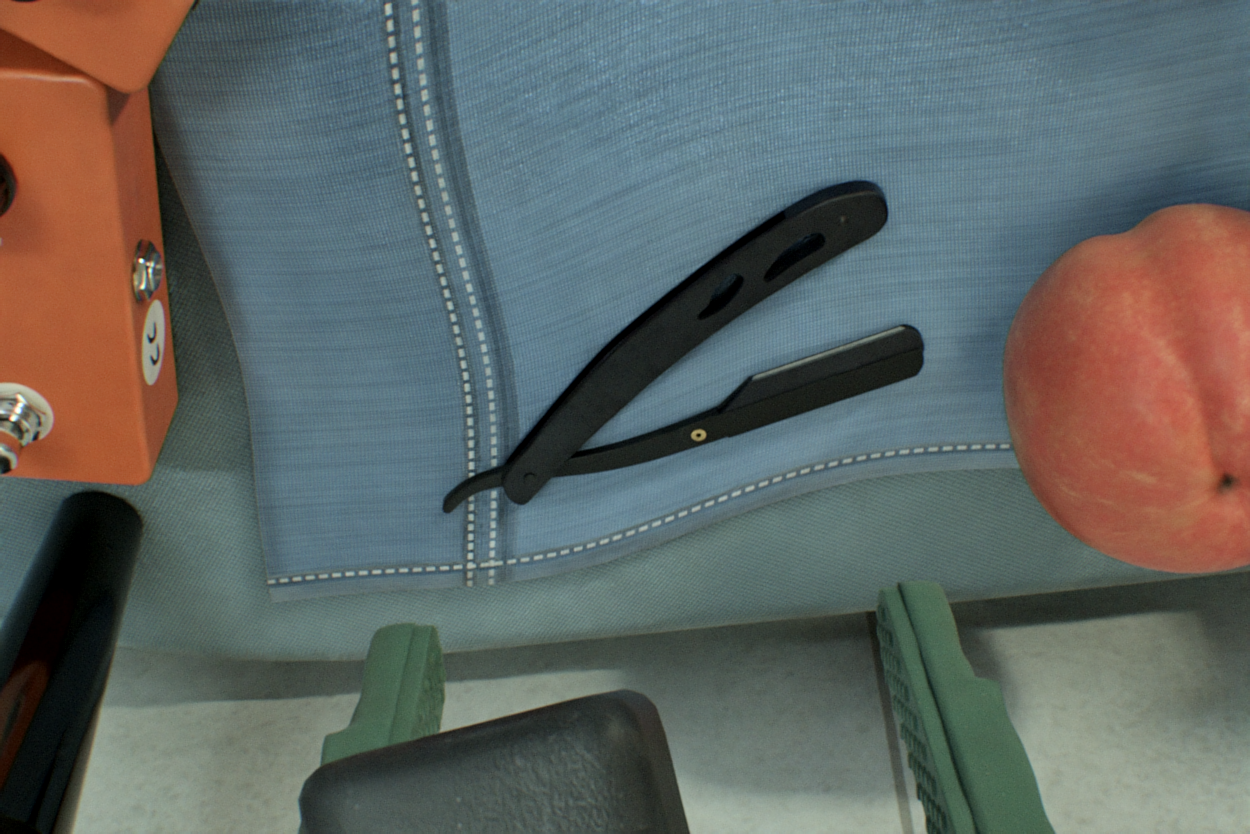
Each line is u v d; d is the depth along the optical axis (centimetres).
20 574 45.1
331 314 39.2
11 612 39.6
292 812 46.3
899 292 39.2
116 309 35.1
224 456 42.5
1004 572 45.7
